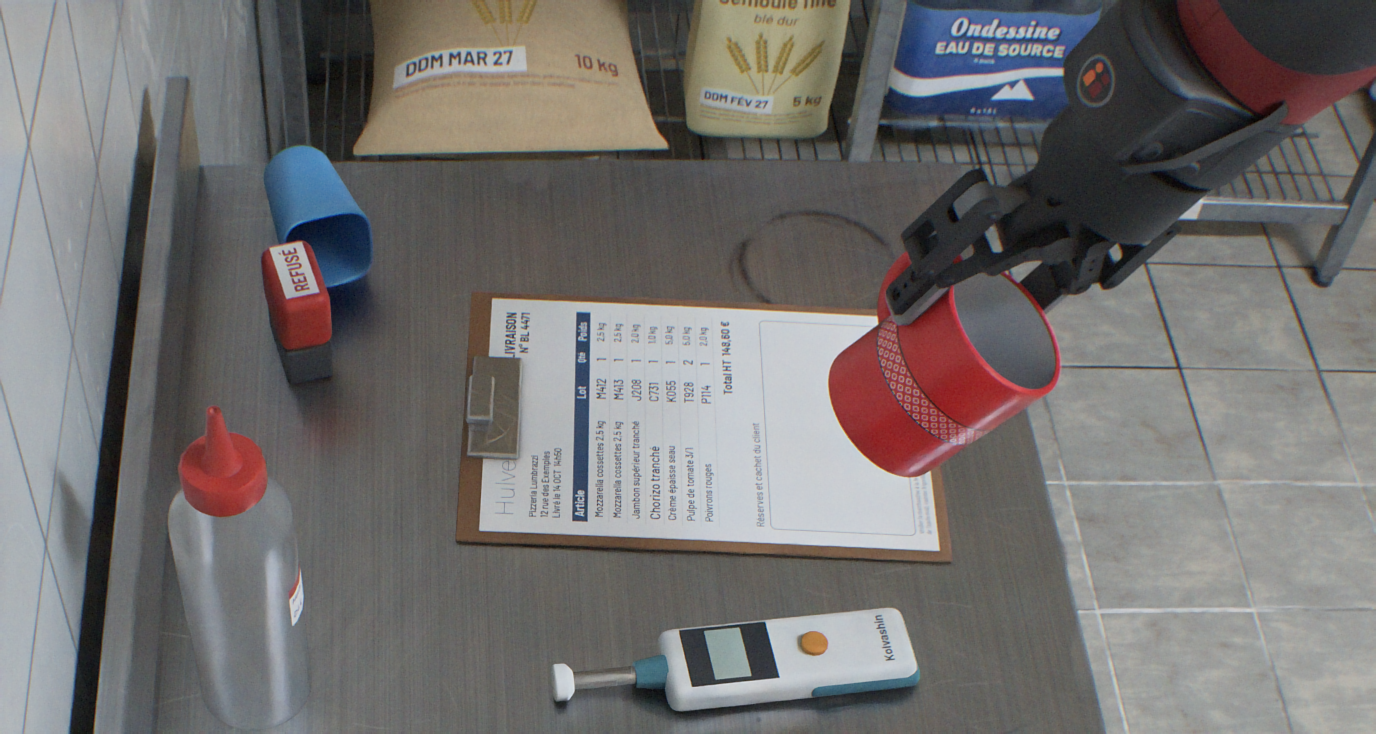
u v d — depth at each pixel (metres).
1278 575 2.361
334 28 2.790
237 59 2.052
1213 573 2.360
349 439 1.287
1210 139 0.812
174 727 1.162
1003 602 1.228
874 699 1.185
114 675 1.079
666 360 1.327
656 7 2.725
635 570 1.233
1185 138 0.813
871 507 1.261
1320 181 2.772
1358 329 2.604
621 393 1.309
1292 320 2.607
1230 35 0.774
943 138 2.785
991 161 2.761
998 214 0.880
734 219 1.412
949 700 1.186
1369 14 0.730
